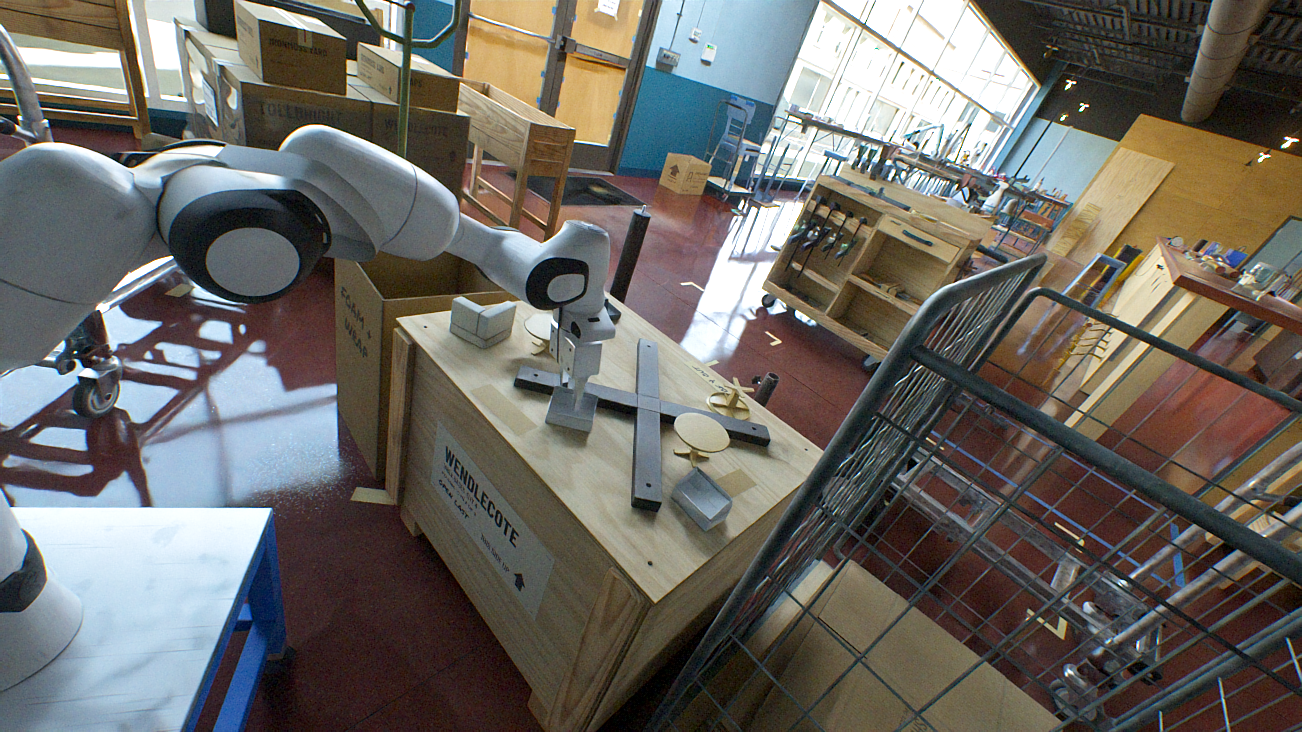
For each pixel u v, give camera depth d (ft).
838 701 3.272
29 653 1.900
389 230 1.887
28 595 1.838
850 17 22.079
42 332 1.438
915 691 3.495
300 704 3.325
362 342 4.421
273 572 2.889
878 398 1.734
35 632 1.905
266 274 1.532
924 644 3.845
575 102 15.722
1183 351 3.087
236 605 2.374
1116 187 37.857
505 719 3.594
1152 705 3.504
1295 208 32.669
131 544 2.385
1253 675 6.301
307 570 4.023
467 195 10.298
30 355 1.462
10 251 1.305
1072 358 16.001
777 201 23.229
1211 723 5.470
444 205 2.010
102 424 4.526
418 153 8.419
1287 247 31.996
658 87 17.164
